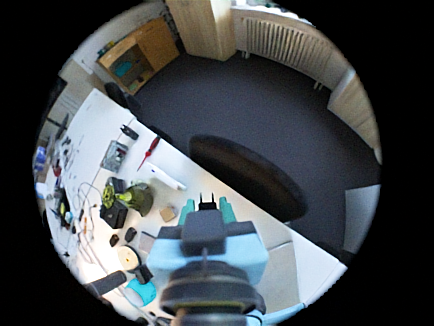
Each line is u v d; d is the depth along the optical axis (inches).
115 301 13.26
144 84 72.24
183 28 50.04
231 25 45.29
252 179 15.72
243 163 14.25
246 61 60.61
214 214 3.95
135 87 69.91
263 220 14.41
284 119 46.57
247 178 16.35
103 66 44.31
